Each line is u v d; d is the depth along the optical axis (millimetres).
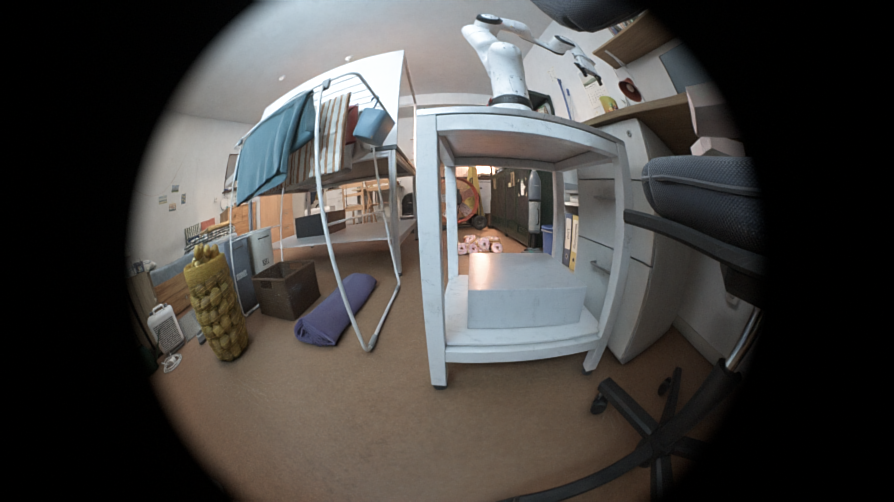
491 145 546
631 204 303
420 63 1817
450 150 587
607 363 444
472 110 304
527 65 1490
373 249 2093
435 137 325
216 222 1294
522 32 339
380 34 890
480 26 330
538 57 1147
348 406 387
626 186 295
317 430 270
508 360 431
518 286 474
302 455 158
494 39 344
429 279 395
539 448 250
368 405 405
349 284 1019
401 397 447
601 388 284
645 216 92
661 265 305
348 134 707
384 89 970
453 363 582
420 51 1478
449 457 268
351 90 943
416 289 1123
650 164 75
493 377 513
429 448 293
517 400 417
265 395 289
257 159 451
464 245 1753
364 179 2241
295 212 3718
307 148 595
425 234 373
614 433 175
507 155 672
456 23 826
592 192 552
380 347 652
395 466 230
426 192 354
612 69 344
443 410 409
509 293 463
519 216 1998
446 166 744
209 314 245
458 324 521
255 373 352
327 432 278
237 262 656
